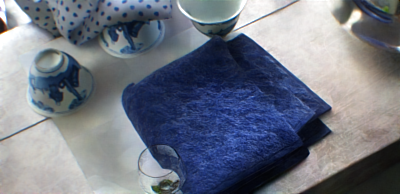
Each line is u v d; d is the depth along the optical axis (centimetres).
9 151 95.7
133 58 103.3
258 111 93.5
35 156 95.1
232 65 97.4
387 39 100.9
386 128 95.5
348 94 98.6
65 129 97.2
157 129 92.7
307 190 91.3
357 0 100.1
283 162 92.0
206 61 97.4
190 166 89.6
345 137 95.0
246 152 90.3
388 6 97.7
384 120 96.2
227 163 89.6
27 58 104.0
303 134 94.9
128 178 92.8
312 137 94.6
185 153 90.6
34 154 95.3
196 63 97.1
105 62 103.1
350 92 98.8
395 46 101.3
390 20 98.7
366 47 102.9
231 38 104.6
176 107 94.1
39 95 96.8
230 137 91.7
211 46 98.1
